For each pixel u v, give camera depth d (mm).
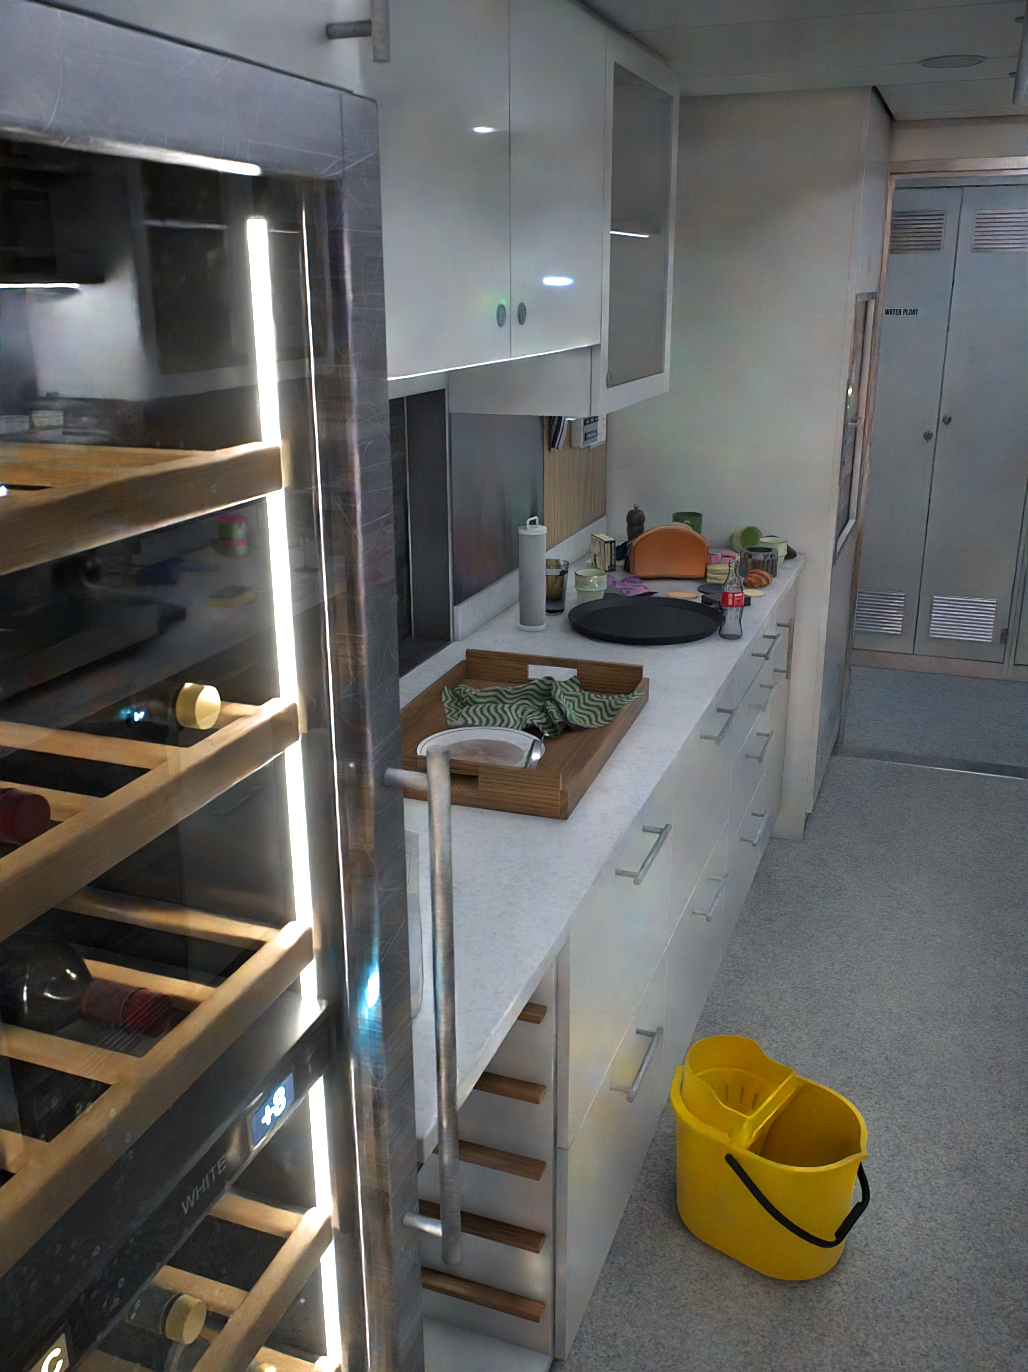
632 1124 2114
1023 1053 2726
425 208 1555
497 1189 1764
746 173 3235
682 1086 2205
